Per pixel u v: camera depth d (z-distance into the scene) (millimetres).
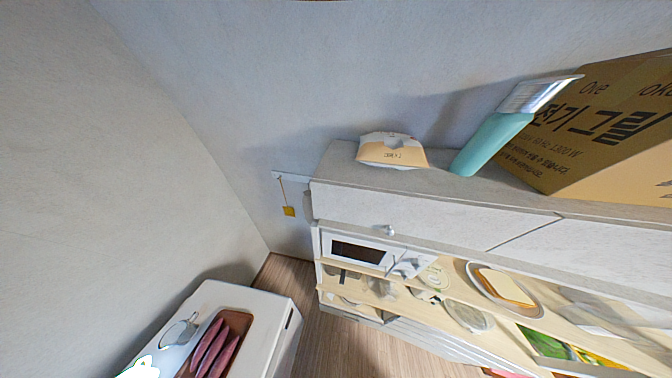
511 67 507
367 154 460
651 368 620
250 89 687
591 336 647
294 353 1339
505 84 529
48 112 605
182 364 767
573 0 448
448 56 505
